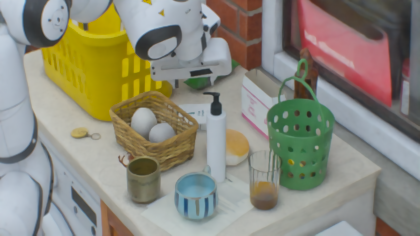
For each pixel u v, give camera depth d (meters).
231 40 2.785
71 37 2.486
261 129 2.461
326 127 2.310
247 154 2.375
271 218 2.180
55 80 2.681
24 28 1.803
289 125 2.353
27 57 2.824
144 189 2.200
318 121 2.331
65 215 2.622
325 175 2.315
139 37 2.142
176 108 2.411
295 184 2.259
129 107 2.448
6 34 1.837
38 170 1.955
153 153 2.287
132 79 2.495
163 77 2.355
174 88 2.665
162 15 2.135
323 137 2.207
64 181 2.547
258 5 2.697
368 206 2.359
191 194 2.220
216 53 2.299
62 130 2.493
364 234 2.386
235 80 2.698
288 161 2.322
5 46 1.813
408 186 2.296
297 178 2.249
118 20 2.839
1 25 1.834
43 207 1.945
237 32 2.754
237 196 2.249
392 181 2.314
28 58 2.819
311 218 2.241
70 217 2.593
